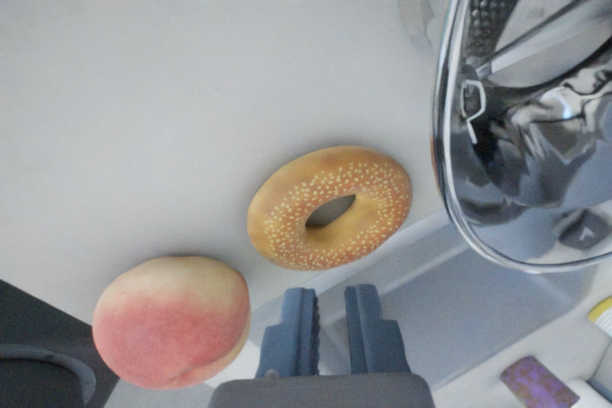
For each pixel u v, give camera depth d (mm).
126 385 1860
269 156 245
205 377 233
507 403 971
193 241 263
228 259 286
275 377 70
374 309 143
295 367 117
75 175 205
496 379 788
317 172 232
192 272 227
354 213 286
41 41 165
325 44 215
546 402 709
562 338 799
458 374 663
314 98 233
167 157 219
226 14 187
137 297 212
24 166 192
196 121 213
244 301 231
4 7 154
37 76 172
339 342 739
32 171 195
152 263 233
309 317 141
